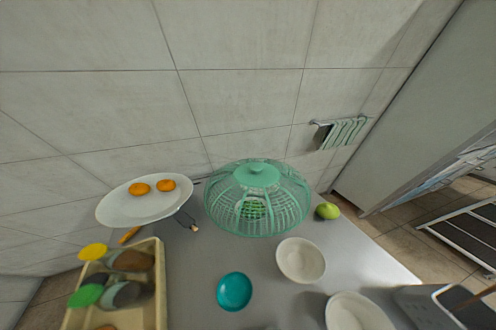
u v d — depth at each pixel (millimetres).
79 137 419
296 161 891
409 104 714
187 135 526
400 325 283
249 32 376
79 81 338
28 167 431
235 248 410
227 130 567
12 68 293
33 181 464
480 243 969
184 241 428
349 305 298
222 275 356
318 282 342
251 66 434
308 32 420
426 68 627
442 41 569
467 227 1067
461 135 605
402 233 1109
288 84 514
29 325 726
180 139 528
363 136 942
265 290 331
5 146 378
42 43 284
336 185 1332
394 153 840
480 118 552
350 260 380
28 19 261
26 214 540
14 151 392
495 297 794
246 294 320
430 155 709
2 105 325
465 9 505
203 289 333
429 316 254
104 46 313
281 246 376
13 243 619
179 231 455
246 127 587
